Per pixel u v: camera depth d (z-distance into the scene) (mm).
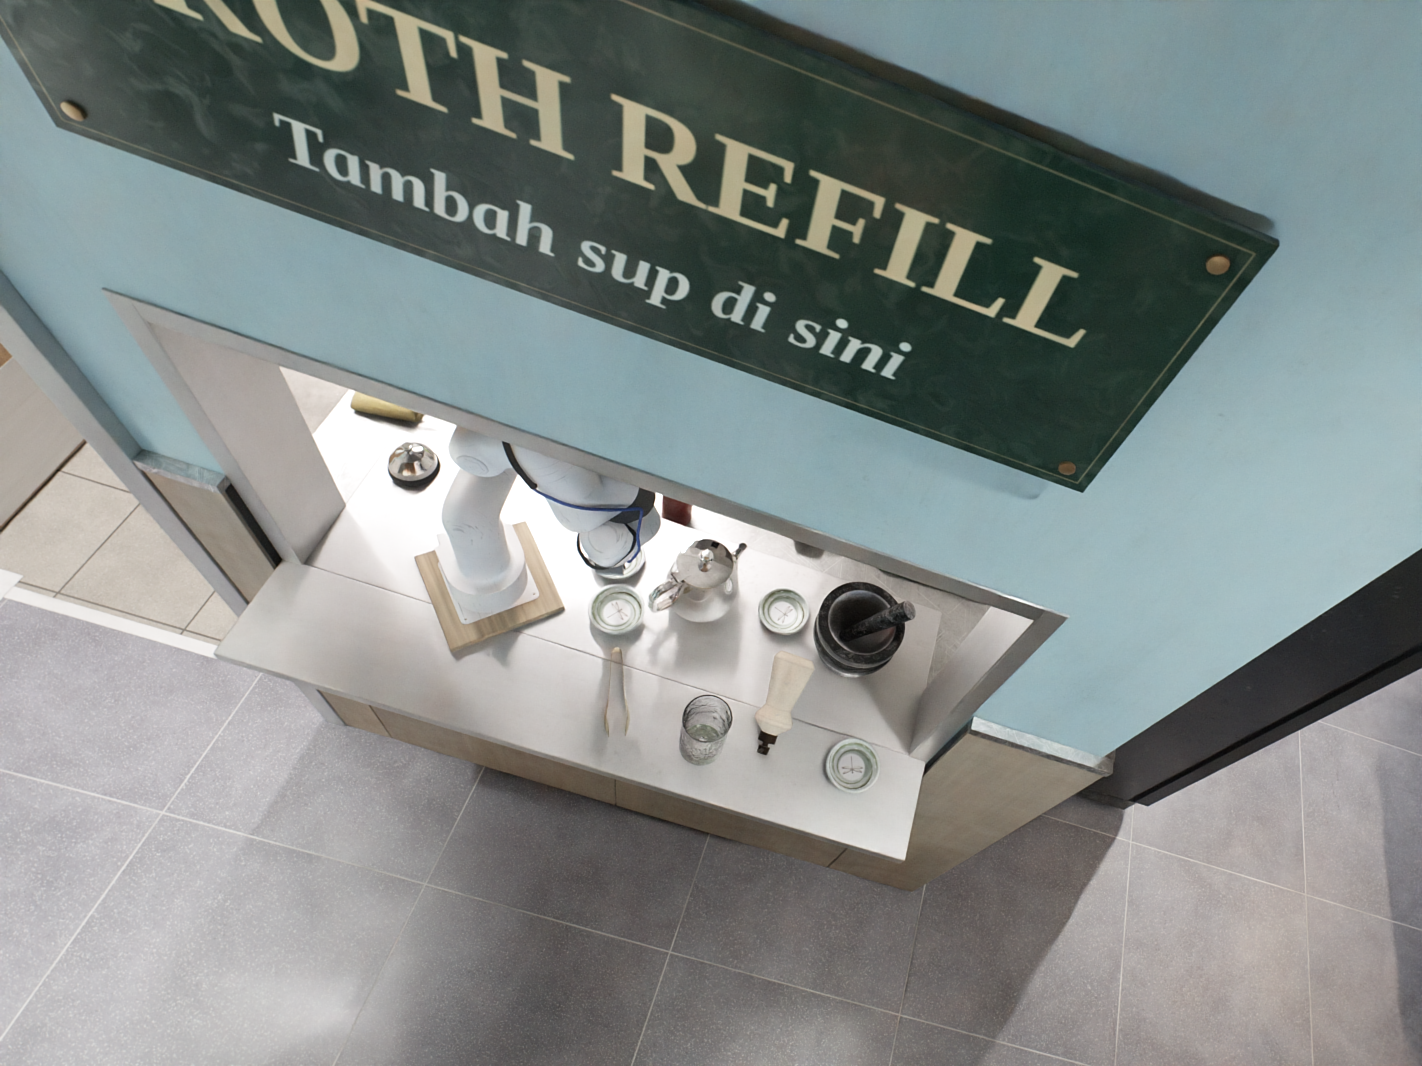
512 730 1429
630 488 1274
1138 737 2217
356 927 2003
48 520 2259
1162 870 2623
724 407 905
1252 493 844
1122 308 668
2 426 2122
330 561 1485
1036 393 760
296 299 906
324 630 1426
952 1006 2270
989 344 726
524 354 902
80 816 1967
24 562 2195
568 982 2063
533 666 1491
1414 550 862
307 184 737
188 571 2289
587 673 1511
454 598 1492
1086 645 1146
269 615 1414
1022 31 545
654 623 1591
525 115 638
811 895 2313
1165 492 870
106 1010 1817
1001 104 586
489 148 668
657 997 2098
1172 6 516
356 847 2082
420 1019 1950
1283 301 664
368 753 2191
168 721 2106
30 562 2199
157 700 2122
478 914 2082
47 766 1997
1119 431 776
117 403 1160
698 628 1610
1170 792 2468
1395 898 2795
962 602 1902
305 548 1459
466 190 706
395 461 1563
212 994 1875
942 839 1920
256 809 2065
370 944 1994
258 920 1960
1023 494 919
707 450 972
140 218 855
